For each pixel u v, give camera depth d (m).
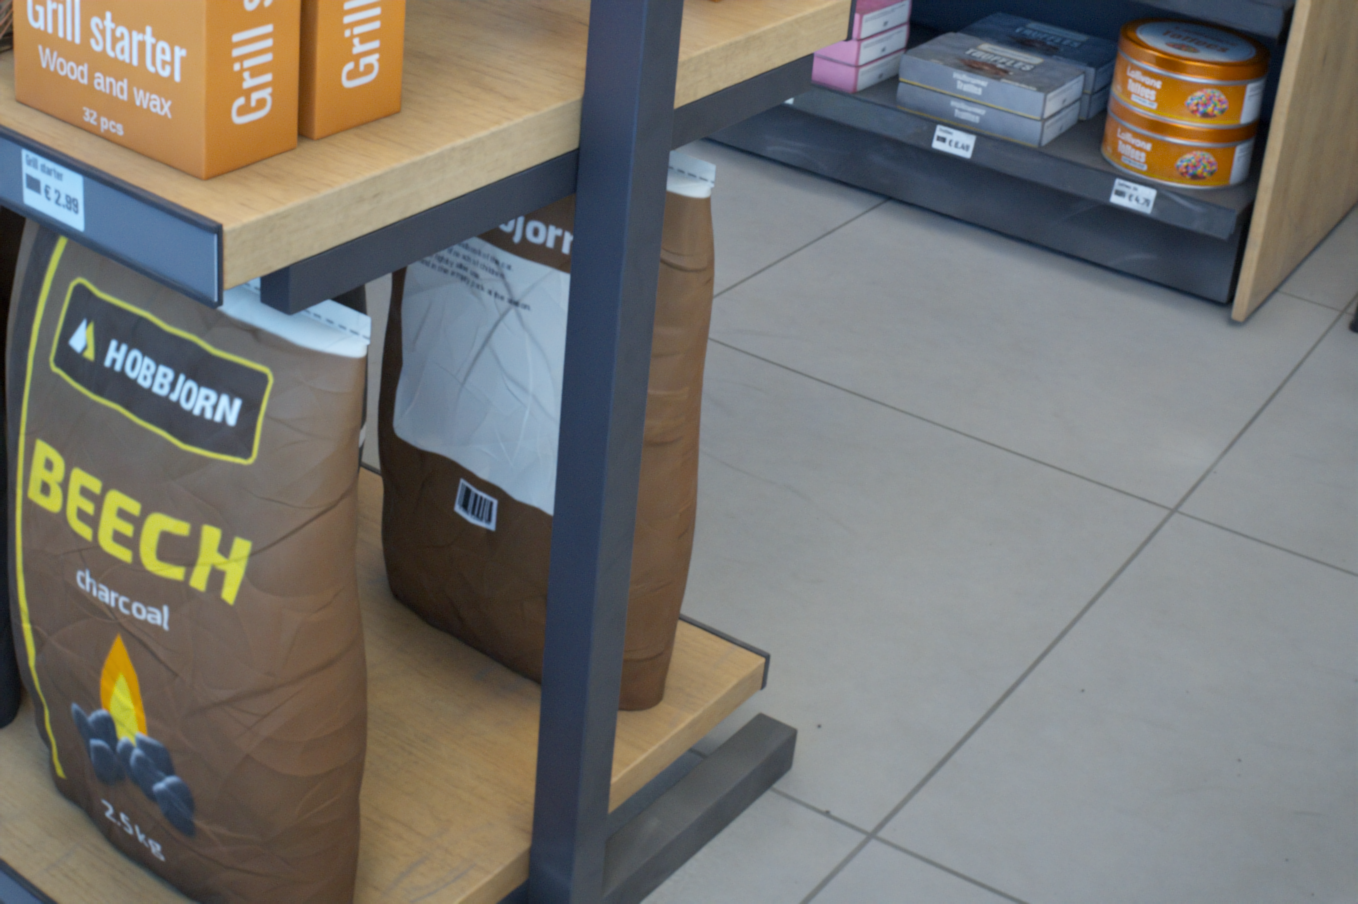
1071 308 2.230
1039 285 2.285
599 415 1.036
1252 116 2.240
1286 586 1.679
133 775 1.035
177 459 0.962
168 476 0.965
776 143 2.568
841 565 1.675
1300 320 2.242
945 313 2.191
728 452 1.851
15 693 1.217
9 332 1.058
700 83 1.089
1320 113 2.255
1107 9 2.598
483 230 0.953
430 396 1.305
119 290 1.003
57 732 1.099
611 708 1.125
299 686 0.982
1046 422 1.957
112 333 0.998
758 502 1.767
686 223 1.177
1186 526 1.774
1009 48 2.465
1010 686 1.515
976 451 1.889
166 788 1.021
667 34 0.978
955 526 1.751
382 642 1.360
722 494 1.776
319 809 1.016
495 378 1.261
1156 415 1.987
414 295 1.296
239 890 1.034
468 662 1.348
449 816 1.184
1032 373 2.062
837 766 1.403
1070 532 1.753
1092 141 2.369
